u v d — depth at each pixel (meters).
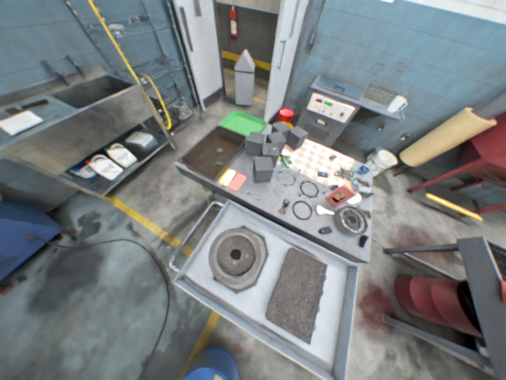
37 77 1.007
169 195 1.643
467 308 1.034
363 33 1.393
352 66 1.639
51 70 1.020
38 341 0.930
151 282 1.195
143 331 1.026
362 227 0.648
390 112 1.512
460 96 1.398
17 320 0.971
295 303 0.521
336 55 1.629
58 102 1.005
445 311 0.954
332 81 1.751
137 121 1.361
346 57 1.601
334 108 1.666
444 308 0.958
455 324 0.918
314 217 0.702
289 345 0.496
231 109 2.685
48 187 1.323
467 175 1.917
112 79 1.315
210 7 1.738
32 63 0.962
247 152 0.866
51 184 1.334
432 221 1.800
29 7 0.860
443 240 1.667
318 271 0.595
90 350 0.940
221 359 0.910
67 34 1.039
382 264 1.454
